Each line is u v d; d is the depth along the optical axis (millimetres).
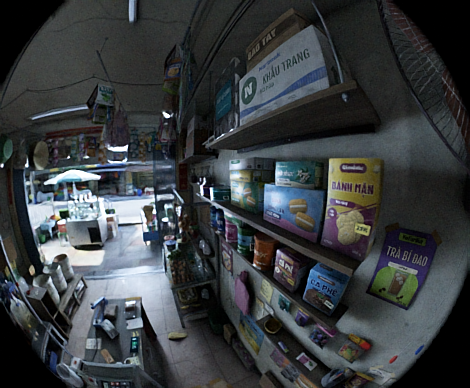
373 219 204
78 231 2724
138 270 2509
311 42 214
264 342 788
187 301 1565
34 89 417
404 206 227
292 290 480
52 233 2835
